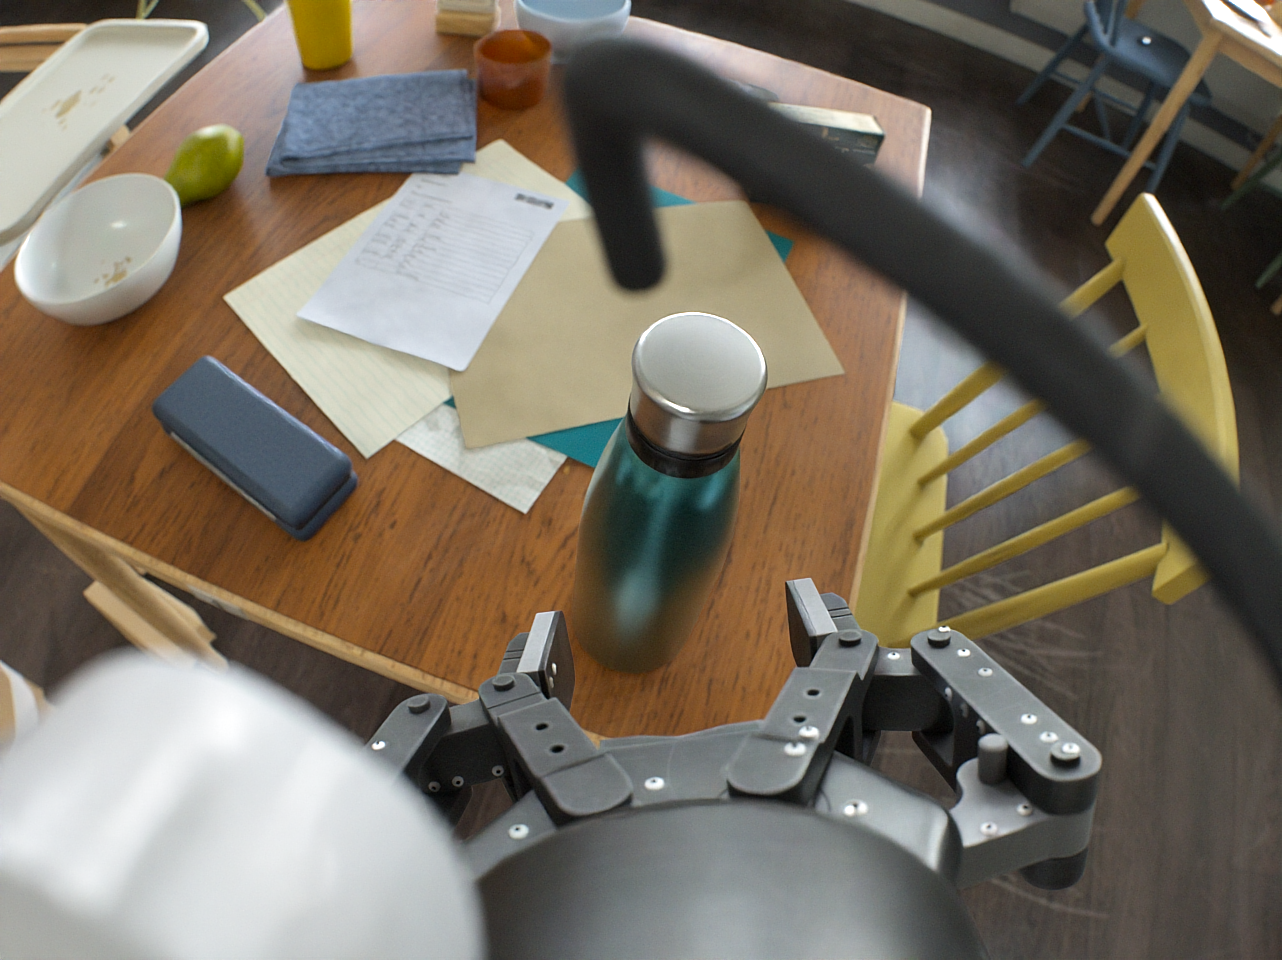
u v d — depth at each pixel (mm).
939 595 1383
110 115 663
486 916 75
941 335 1710
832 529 546
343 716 1119
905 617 840
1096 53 2396
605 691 466
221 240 596
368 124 669
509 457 534
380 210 634
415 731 152
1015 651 1349
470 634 470
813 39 2325
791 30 2334
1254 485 1668
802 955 62
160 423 504
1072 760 113
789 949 62
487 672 460
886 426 602
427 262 608
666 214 678
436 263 609
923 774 1214
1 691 877
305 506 456
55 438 482
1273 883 1176
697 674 480
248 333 553
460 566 491
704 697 474
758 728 144
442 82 709
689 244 663
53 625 1087
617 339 598
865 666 156
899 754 1226
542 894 74
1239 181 2379
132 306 518
